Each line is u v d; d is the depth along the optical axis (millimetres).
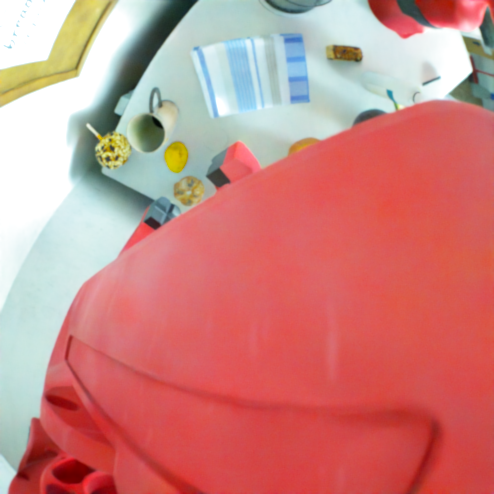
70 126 270
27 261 291
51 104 171
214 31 266
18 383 163
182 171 516
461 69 221
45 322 270
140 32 246
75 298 106
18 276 262
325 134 456
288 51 293
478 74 536
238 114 415
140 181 521
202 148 473
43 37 65
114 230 509
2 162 126
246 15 242
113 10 127
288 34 268
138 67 388
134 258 55
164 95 361
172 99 372
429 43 208
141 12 185
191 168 512
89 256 420
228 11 233
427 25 124
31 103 126
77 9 71
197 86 357
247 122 432
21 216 229
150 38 306
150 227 109
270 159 509
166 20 287
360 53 261
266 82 351
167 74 326
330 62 316
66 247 383
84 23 101
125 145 387
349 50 262
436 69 258
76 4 63
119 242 503
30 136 164
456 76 247
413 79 304
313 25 253
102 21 121
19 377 171
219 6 222
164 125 294
